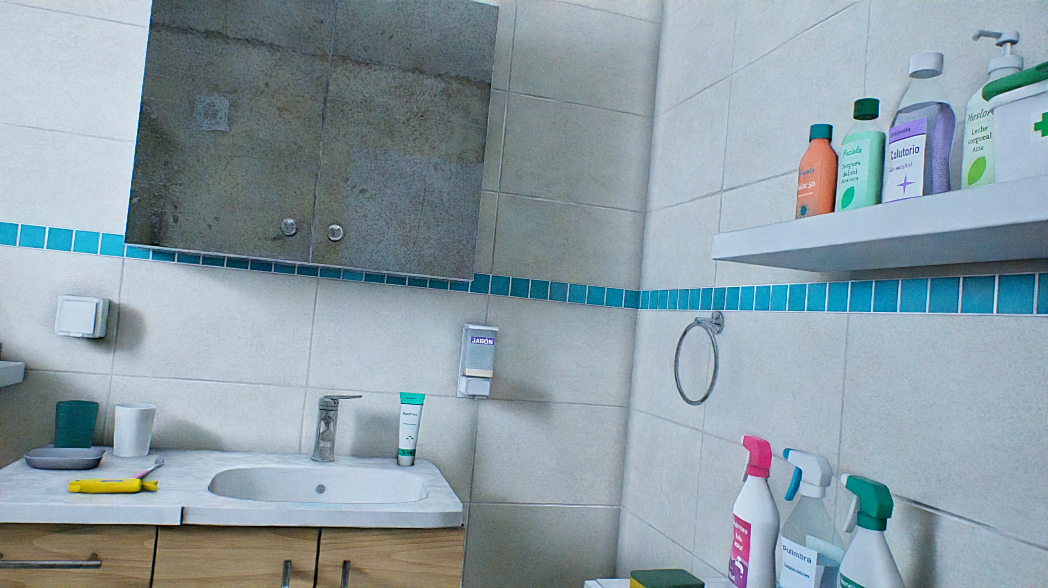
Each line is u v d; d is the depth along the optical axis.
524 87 1.770
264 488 1.468
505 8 1.761
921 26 1.015
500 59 1.755
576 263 1.797
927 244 0.784
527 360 1.759
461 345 1.717
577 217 1.800
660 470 1.633
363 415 1.654
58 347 1.494
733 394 1.379
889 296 1.021
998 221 0.642
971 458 0.870
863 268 1.057
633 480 1.763
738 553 1.114
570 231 1.795
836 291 1.128
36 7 1.495
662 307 1.702
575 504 1.785
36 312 1.485
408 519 1.232
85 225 1.511
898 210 0.758
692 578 1.073
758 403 1.298
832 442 1.104
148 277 1.541
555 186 1.787
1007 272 0.849
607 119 1.827
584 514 1.791
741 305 1.381
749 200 1.392
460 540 1.267
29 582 1.092
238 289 1.588
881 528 0.886
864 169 0.954
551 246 1.781
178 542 1.147
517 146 1.763
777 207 1.302
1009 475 0.821
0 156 1.473
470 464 1.718
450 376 1.709
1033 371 0.806
